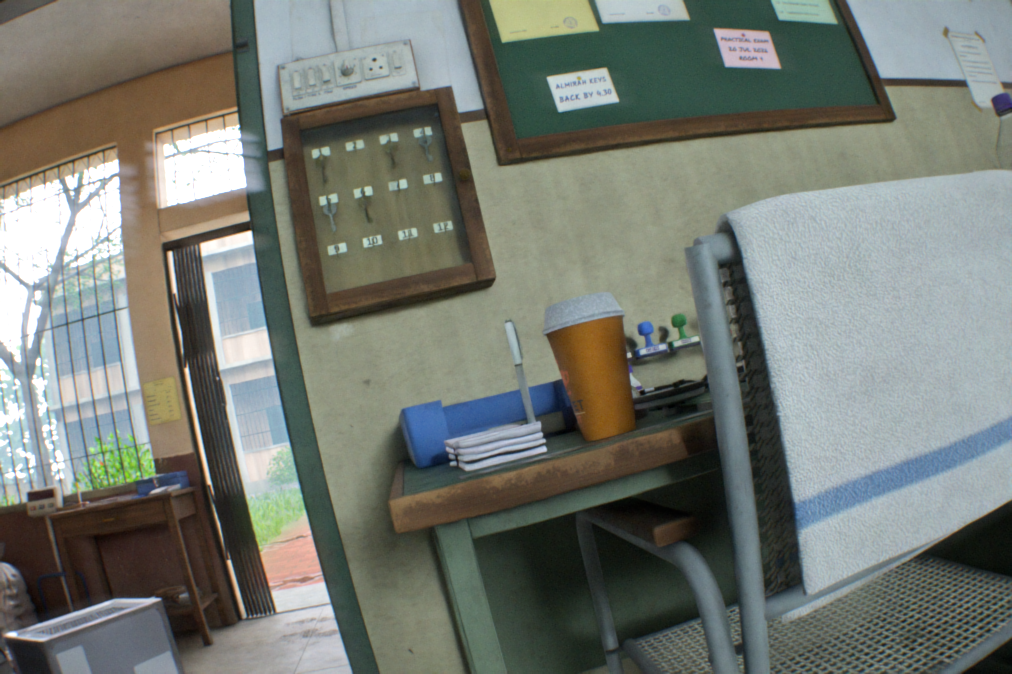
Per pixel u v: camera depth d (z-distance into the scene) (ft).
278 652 8.563
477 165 4.178
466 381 3.998
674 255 4.310
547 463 1.672
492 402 3.875
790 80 4.612
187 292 11.421
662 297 4.259
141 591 10.426
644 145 4.380
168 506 9.495
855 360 1.513
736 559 1.576
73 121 11.236
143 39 10.423
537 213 4.198
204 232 11.569
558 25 4.346
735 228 1.493
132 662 4.906
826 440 1.471
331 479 3.801
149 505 9.434
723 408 1.533
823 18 4.773
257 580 10.983
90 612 5.230
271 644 9.023
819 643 2.400
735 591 3.877
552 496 1.794
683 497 3.898
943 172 4.847
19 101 10.391
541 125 4.226
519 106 4.220
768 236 1.496
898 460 1.497
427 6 4.275
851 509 1.467
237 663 8.209
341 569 3.741
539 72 4.276
